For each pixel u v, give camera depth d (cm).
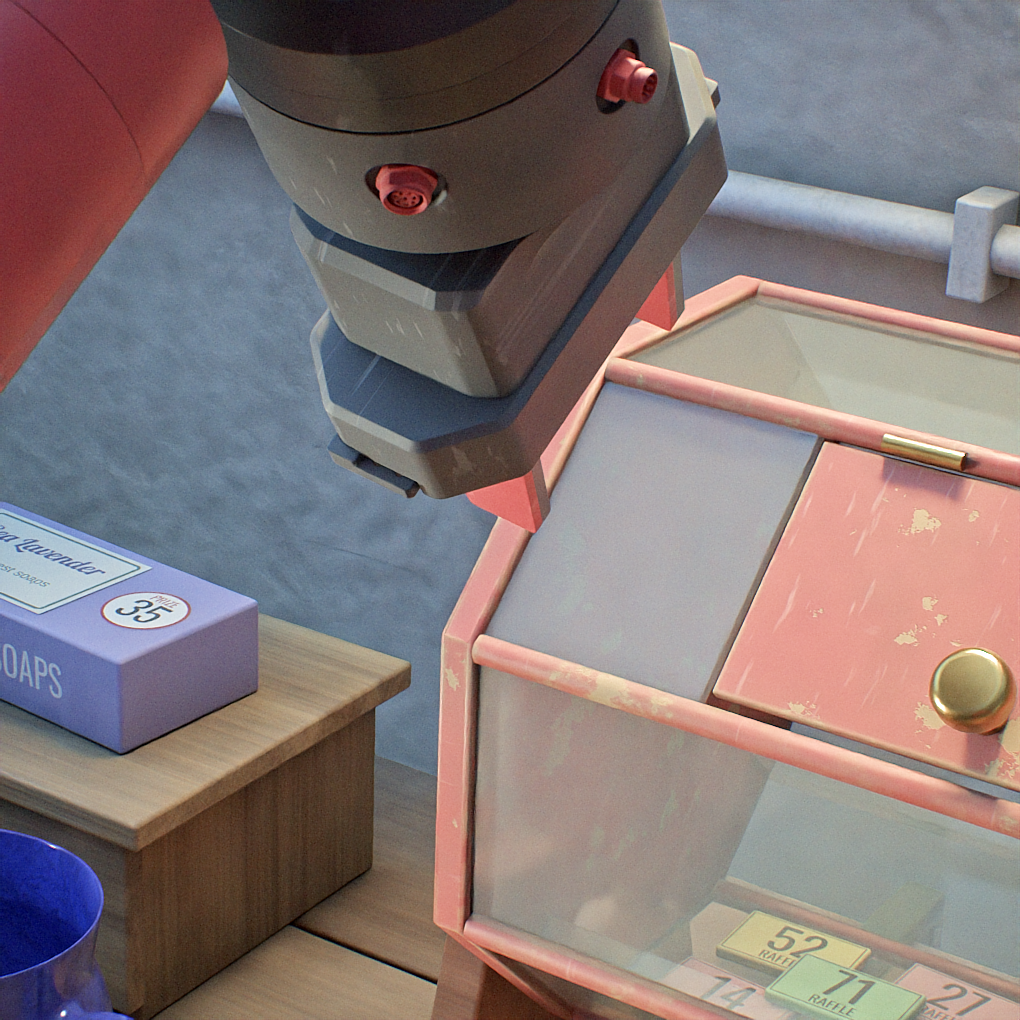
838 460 72.1
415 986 99.9
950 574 69.3
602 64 48.4
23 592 99.3
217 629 98.0
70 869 84.9
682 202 58.4
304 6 45.4
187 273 124.8
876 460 71.7
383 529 122.8
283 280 121.5
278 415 124.3
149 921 95.4
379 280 53.3
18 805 94.9
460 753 75.2
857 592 70.1
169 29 37.4
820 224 101.6
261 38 46.0
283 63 46.3
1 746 96.0
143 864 94.2
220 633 98.2
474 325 53.1
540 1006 89.0
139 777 94.2
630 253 57.1
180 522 130.3
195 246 123.9
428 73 46.0
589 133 49.4
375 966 101.2
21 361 37.6
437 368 55.5
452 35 45.2
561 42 46.9
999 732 66.7
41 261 36.5
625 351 77.1
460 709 74.7
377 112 46.9
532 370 55.9
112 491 132.4
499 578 74.3
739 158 105.7
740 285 83.4
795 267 105.8
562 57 47.2
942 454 70.3
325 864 104.9
